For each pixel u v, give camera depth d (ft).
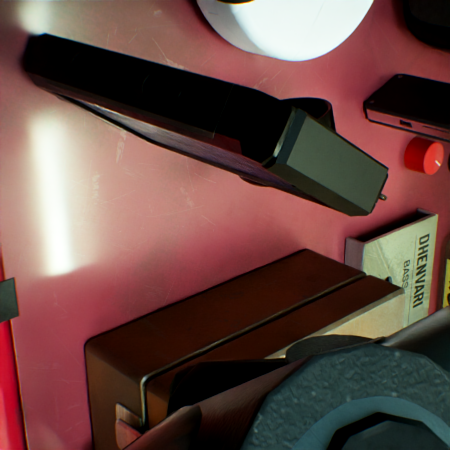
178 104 0.965
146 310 1.486
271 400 0.180
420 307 2.013
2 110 1.186
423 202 1.982
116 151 1.339
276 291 1.564
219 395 0.229
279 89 1.545
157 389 1.291
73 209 1.316
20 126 1.212
